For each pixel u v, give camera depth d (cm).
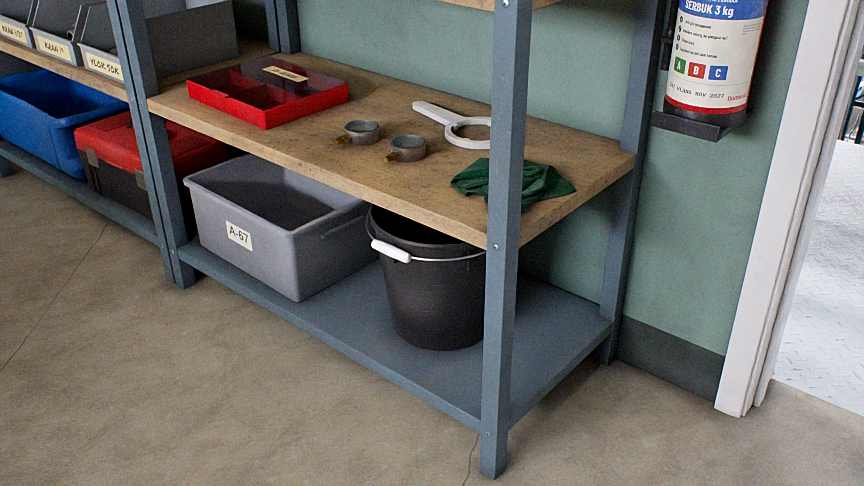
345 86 163.3
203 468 142.3
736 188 135.3
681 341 155.8
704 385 156.4
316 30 190.5
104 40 187.0
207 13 183.0
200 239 186.7
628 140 141.2
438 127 152.7
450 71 167.5
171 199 181.3
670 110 123.2
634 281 157.6
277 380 163.3
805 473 140.4
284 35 193.3
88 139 202.6
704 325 150.8
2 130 237.6
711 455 144.3
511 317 123.5
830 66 117.0
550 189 128.2
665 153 141.6
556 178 131.3
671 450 145.5
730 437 148.3
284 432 150.2
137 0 159.1
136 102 171.3
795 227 132.2
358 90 171.6
